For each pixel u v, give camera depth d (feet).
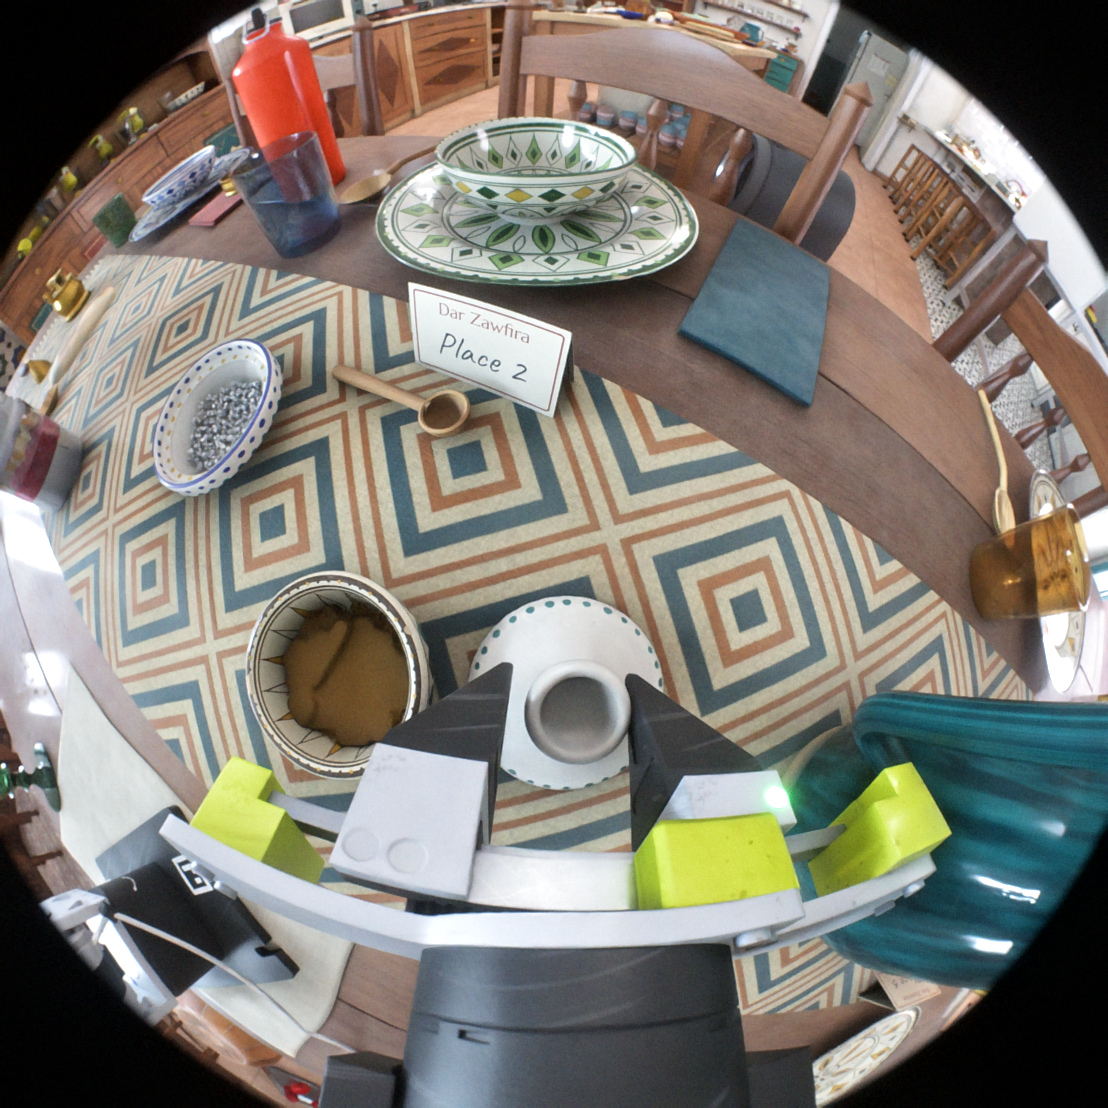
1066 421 3.491
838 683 0.570
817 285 0.770
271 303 0.711
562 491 0.624
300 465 0.619
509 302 0.719
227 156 0.960
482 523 0.608
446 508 0.611
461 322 0.555
